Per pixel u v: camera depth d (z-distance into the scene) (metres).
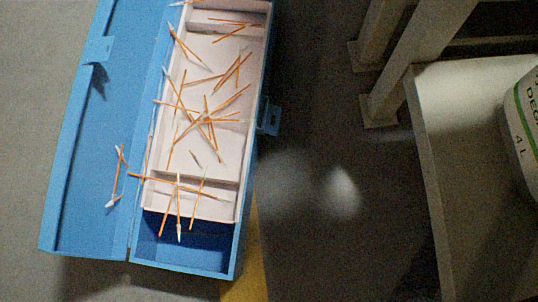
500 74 0.511
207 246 0.714
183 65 0.693
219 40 0.632
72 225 0.506
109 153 0.576
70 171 0.502
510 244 0.456
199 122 0.648
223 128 0.663
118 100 0.589
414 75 0.514
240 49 0.688
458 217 0.467
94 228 0.549
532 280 0.442
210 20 0.713
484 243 0.458
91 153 0.539
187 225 0.724
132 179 0.610
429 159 0.494
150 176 0.616
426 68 0.516
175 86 0.684
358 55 0.774
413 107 0.537
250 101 0.673
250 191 0.679
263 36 0.697
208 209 0.631
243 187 0.603
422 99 0.505
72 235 0.506
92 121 0.538
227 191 0.638
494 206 0.468
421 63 0.518
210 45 0.700
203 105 0.674
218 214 0.629
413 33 0.484
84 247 0.529
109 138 0.575
